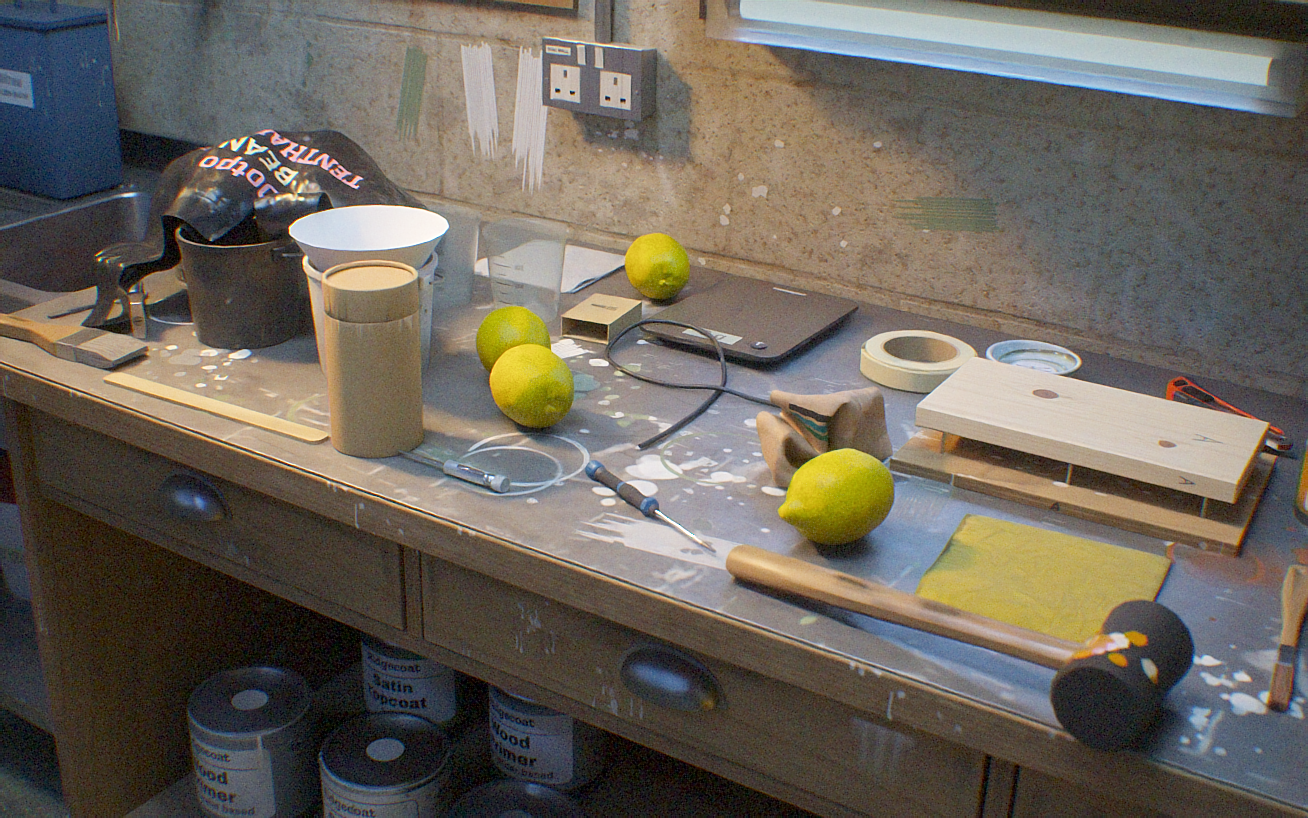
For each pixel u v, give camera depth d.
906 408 1.444
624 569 1.139
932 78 1.606
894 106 1.640
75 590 1.708
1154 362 1.570
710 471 1.302
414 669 1.953
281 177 1.643
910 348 1.564
